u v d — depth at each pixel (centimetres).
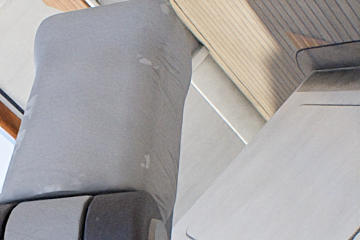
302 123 246.6
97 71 8.2
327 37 244.1
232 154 381.8
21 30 315.3
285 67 296.4
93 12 9.1
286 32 266.0
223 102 368.9
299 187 214.8
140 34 8.6
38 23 317.4
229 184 261.4
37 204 6.9
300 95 268.3
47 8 316.2
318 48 256.4
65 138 7.5
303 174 218.7
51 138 7.6
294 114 258.2
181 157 372.2
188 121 366.6
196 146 373.0
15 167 7.6
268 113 367.4
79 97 8.0
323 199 198.0
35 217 6.7
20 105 330.7
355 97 228.7
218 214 250.1
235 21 294.8
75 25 9.0
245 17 283.3
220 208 252.4
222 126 374.1
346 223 180.0
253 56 313.7
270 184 232.9
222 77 363.9
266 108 362.9
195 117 367.1
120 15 8.9
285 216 209.0
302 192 211.0
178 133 8.3
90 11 9.1
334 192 195.8
